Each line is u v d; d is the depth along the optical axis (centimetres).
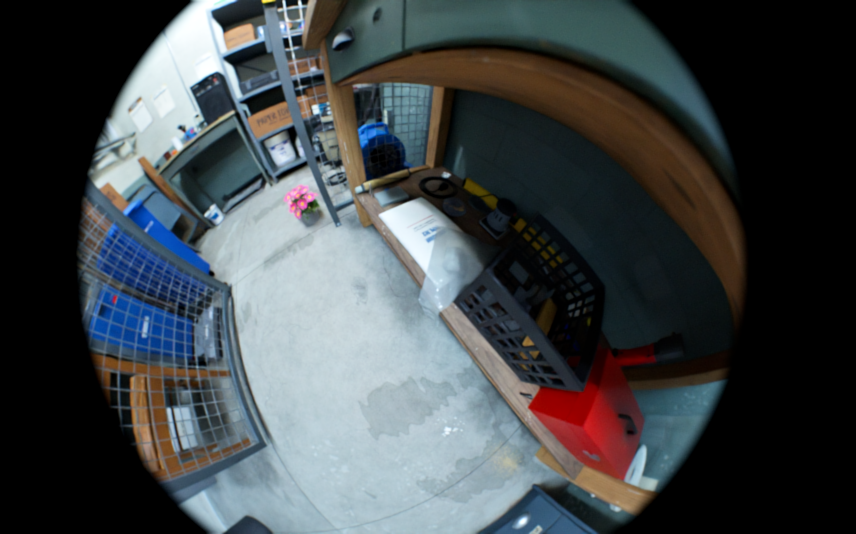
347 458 27.6
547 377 19.3
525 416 22.8
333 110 32.9
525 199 53.0
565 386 15.1
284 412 33.1
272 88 56.7
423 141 84.9
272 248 75.1
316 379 44.3
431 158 76.0
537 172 42.2
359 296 64.9
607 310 31.7
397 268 73.0
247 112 60.4
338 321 58.3
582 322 35.9
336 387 44.0
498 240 53.4
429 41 5.5
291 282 65.1
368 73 15.2
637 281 18.7
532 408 22.5
